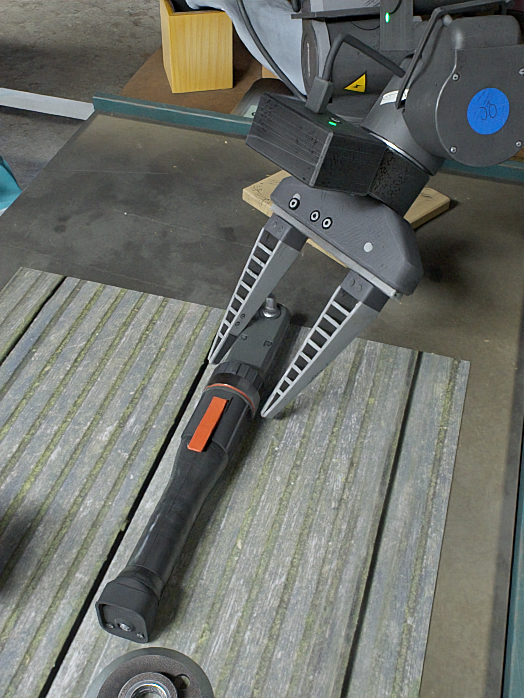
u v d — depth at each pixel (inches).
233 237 27.50
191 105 43.25
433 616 17.97
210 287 25.65
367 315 20.03
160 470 20.55
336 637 17.53
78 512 19.63
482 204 29.13
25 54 121.93
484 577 18.67
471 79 17.08
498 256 27.04
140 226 27.84
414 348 23.89
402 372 23.13
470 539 19.36
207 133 32.23
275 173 30.31
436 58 17.80
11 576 18.41
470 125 17.38
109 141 31.66
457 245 27.42
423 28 18.35
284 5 44.48
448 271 26.44
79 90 114.60
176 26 41.67
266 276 22.08
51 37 126.15
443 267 26.58
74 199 28.88
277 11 43.26
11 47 123.42
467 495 20.25
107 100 33.00
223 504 19.87
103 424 21.58
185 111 32.39
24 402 22.07
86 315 24.56
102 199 28.91
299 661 17.15
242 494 20.08
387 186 19.78
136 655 17.05
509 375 23.19
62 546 18.97
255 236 27.57
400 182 19.81
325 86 18.46
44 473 20.42
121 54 122.68
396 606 18.07
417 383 22.84
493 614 18.03
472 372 23.24
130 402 22.14
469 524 19.65
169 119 32.76
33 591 18.16
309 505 19.89
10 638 17.40
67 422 21.60
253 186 28.82
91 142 31.58
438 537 19.33
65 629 17.55
